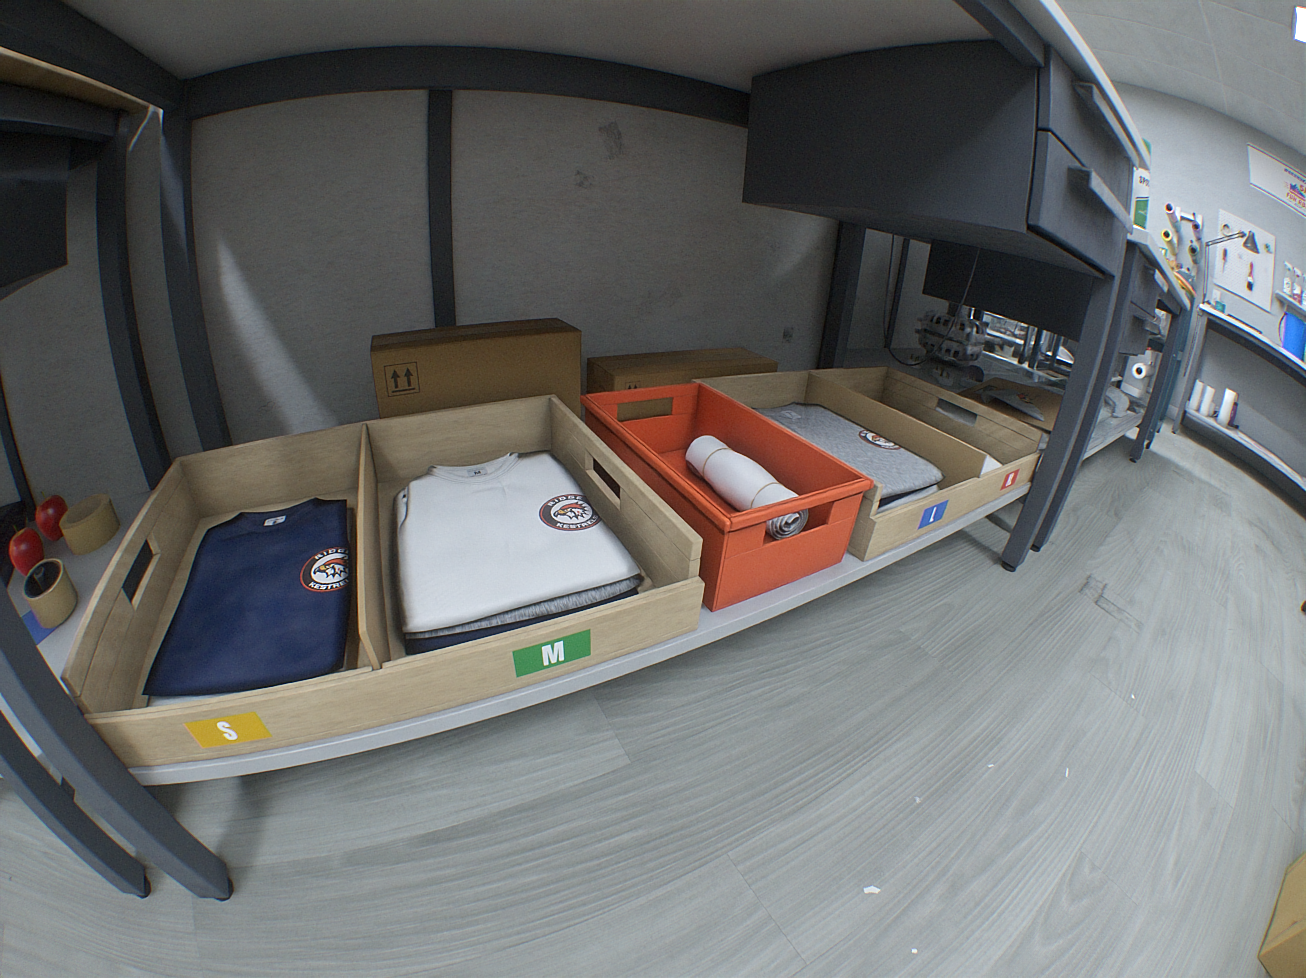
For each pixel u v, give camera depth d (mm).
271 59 456
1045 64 317
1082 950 251
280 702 302
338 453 641
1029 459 795
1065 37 271
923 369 1629
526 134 774
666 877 427
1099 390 781
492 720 589
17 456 469
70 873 178
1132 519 1139
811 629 769
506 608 449
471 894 390
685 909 396
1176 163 1895
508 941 352
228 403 725
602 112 811
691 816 492
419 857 416
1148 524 1115
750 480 650
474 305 882
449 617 428
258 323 700
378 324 811
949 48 410
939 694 641
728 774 541
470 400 734
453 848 432
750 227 1074
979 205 461
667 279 1043
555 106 769
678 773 542
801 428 839
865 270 1784
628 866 437
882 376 1135
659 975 334
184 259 527
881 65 503
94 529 468
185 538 504
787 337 1276
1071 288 817
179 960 195
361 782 481
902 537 630
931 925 351
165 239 494
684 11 484
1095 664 659
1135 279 677
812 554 557
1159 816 366
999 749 543
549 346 757
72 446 562
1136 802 405
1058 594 840
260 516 563
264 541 505
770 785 527
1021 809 455
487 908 380
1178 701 538
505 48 619
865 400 889
